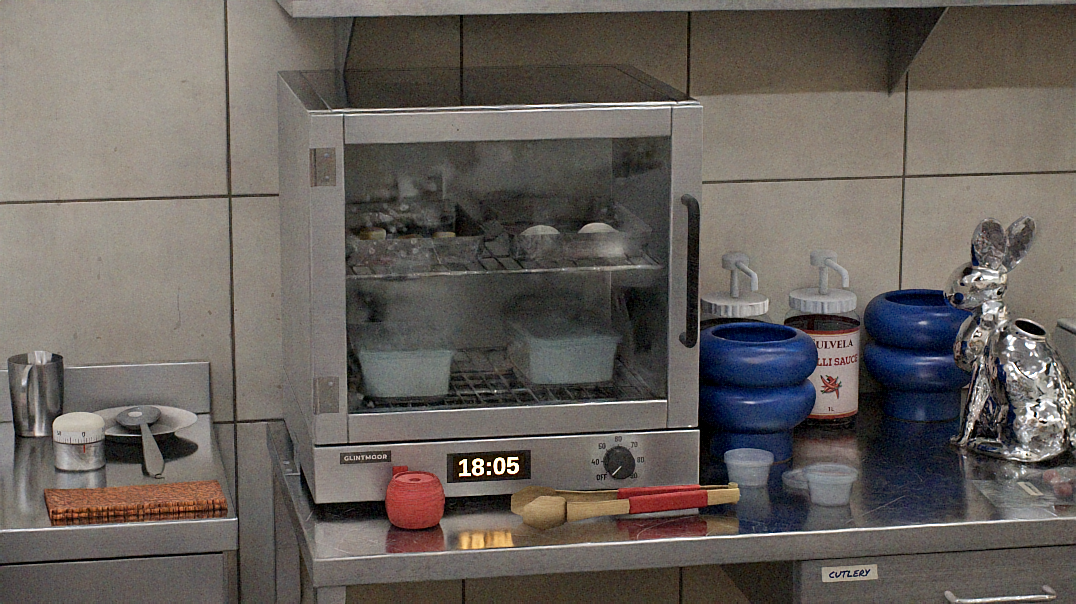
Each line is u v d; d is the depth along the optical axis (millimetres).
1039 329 3220
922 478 3117
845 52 3427
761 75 3412
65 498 2915
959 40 3453
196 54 3266
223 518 2881
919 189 3487
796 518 2952
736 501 2989
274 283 3346
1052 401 3164
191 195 3302
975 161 3493
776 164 3441
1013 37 3467
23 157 3252
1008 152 3499
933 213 3498
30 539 2842
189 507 2904
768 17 3397
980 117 3482
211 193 3306
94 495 2932
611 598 3525
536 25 3341
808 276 3483
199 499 2913
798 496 3040
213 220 3314
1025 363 3173
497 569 2843
